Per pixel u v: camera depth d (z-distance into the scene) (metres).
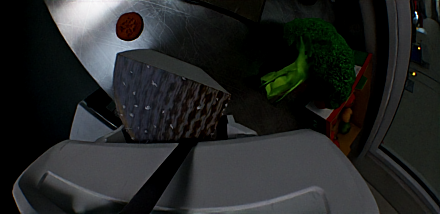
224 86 0.223
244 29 0.193
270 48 0.220
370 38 0.210
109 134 0.089
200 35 0.179
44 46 0.446
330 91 0.144
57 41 0.517
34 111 0.550
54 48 0.523
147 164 0.052
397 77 0.173
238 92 0.236
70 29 0.101
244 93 0.240
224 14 0.175
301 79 0.189
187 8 0.157
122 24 0.131
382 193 0.319
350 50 0.123
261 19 0.193
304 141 0.059
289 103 0.289
